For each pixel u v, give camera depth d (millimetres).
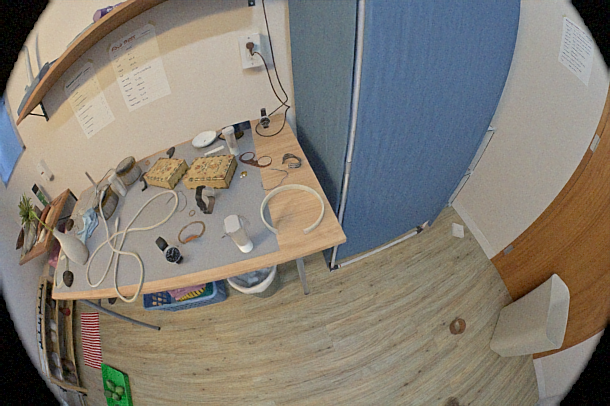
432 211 987
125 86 441
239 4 426
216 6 402
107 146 547
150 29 351
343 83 358
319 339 845
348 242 840
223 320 899
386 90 355
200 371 684
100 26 162
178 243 406
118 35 291
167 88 540
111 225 434
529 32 278
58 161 395
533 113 501
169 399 508
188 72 537
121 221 446
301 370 738
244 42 510
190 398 554
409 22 245
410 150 523
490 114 528
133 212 469
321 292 1012
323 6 293
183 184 535
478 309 809
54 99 228
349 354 783
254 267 376
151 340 743
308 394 648
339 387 667
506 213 842
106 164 593
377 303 950
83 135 438
